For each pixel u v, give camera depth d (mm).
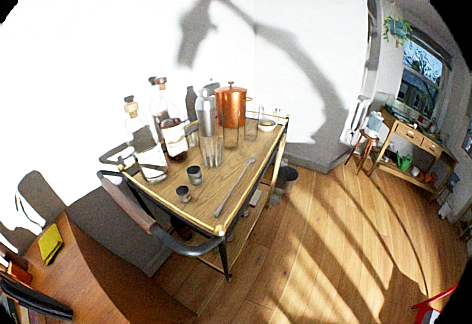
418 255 463
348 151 1614
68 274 164
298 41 918
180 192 403
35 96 161
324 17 663
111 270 314
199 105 569
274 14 848
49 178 257
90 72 287
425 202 840
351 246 835
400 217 865
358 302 480
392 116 950
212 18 598
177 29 475
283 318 558
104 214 468
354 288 575
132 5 268
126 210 247
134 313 185
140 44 384
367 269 645
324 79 1002
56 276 145
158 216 767
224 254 349
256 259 898
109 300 154
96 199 428
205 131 646
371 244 788
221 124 734
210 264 612
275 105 1398
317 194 1292
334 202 1194
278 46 1031
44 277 124
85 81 286
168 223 863
